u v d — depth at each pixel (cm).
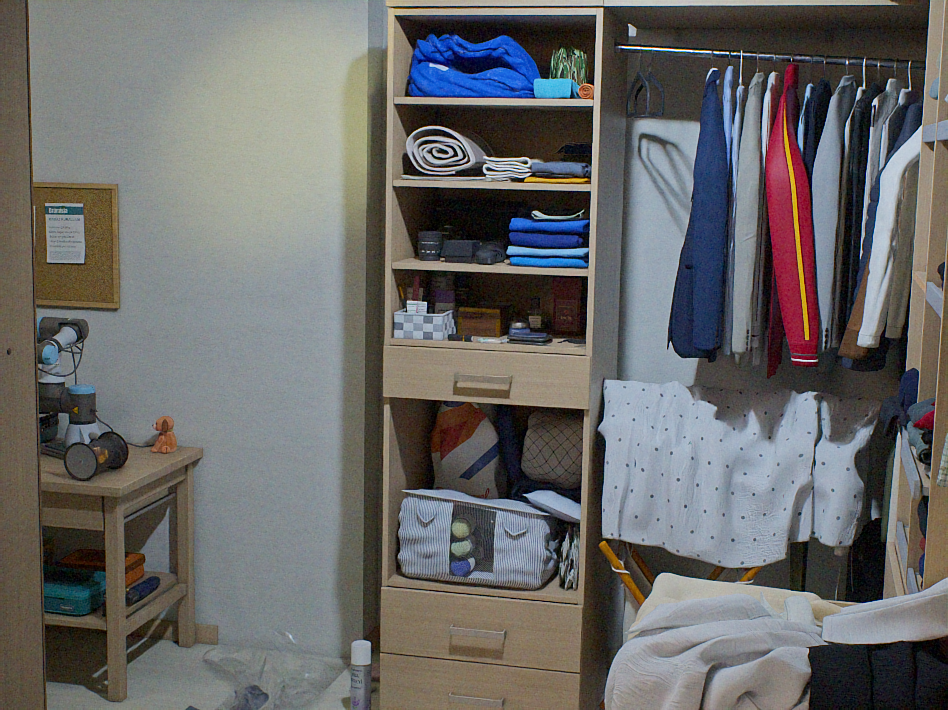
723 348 466.0
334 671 482.0
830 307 382.6
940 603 225.2
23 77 271.8
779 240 381.7
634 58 459.6
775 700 218.9
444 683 425.0
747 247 384.3
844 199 386.0
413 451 447.5
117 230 491.0
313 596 494.5
